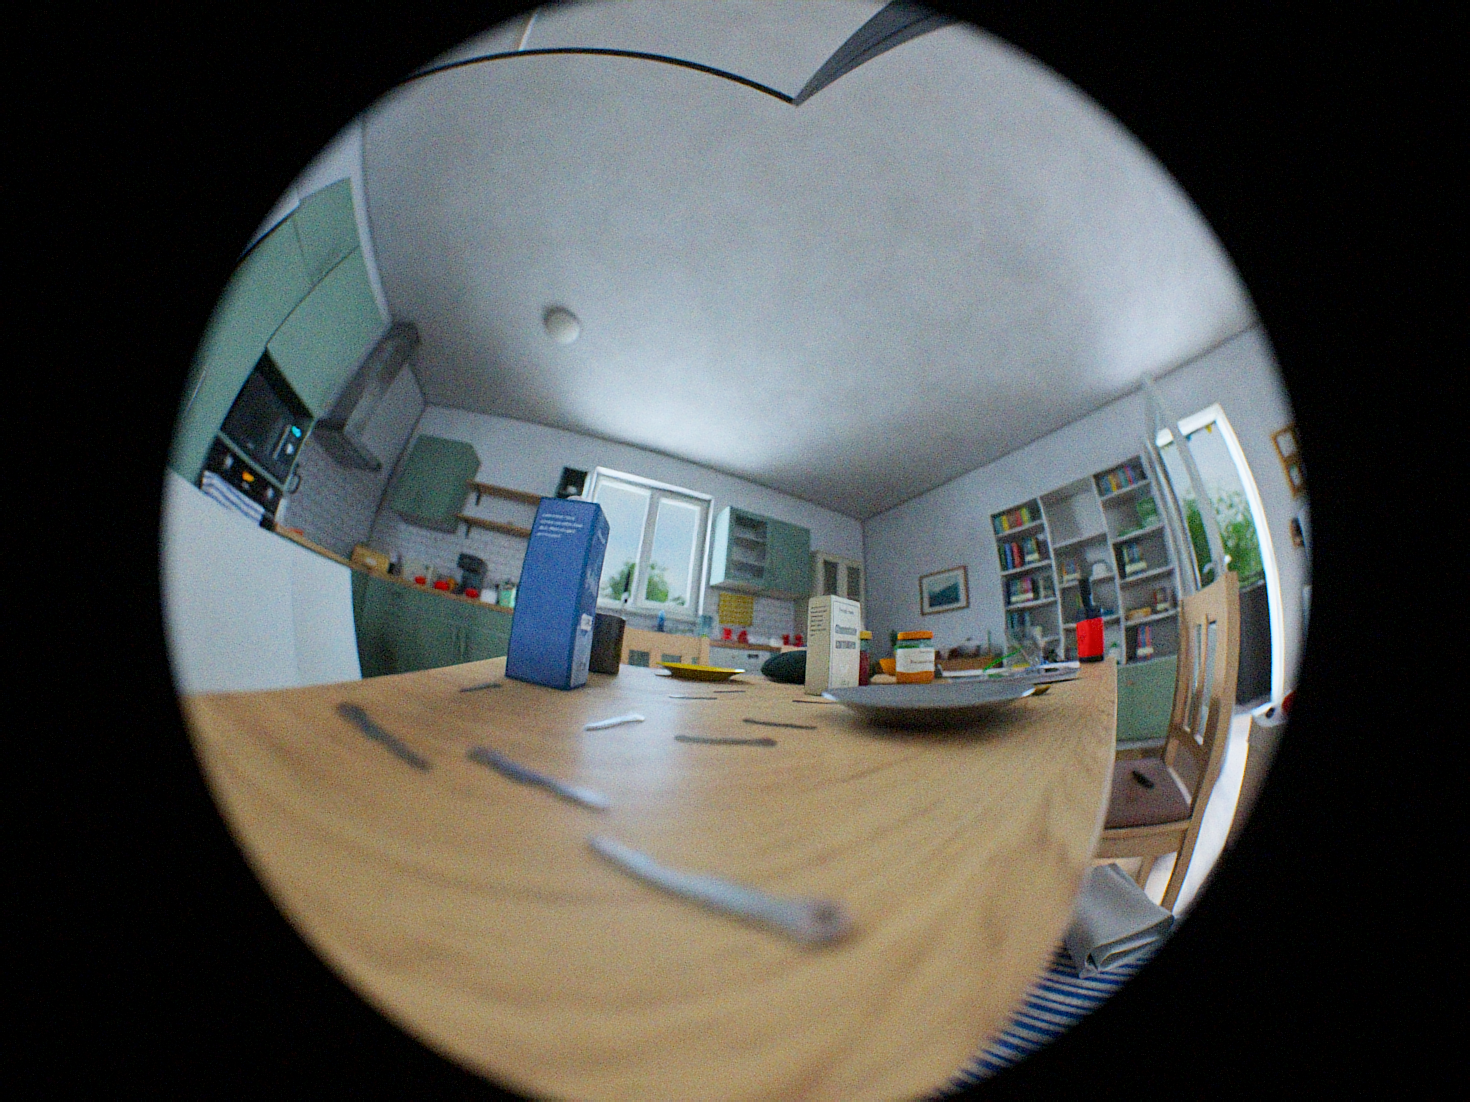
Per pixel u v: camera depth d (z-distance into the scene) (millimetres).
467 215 712
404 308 1107
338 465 1126
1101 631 452
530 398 2390
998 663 2074
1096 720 101
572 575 285
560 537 293
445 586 1654
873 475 3300
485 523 2213
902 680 541
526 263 1179
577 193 834
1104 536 1403
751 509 3600
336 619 631
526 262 1172
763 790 102
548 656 260
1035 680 327
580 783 85
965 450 2596
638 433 2949
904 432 2560
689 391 2398
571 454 2841
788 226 1095
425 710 95
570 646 267
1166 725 548
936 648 2936
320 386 520
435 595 1581
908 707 171
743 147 680
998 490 2542
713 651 2388
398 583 1436
